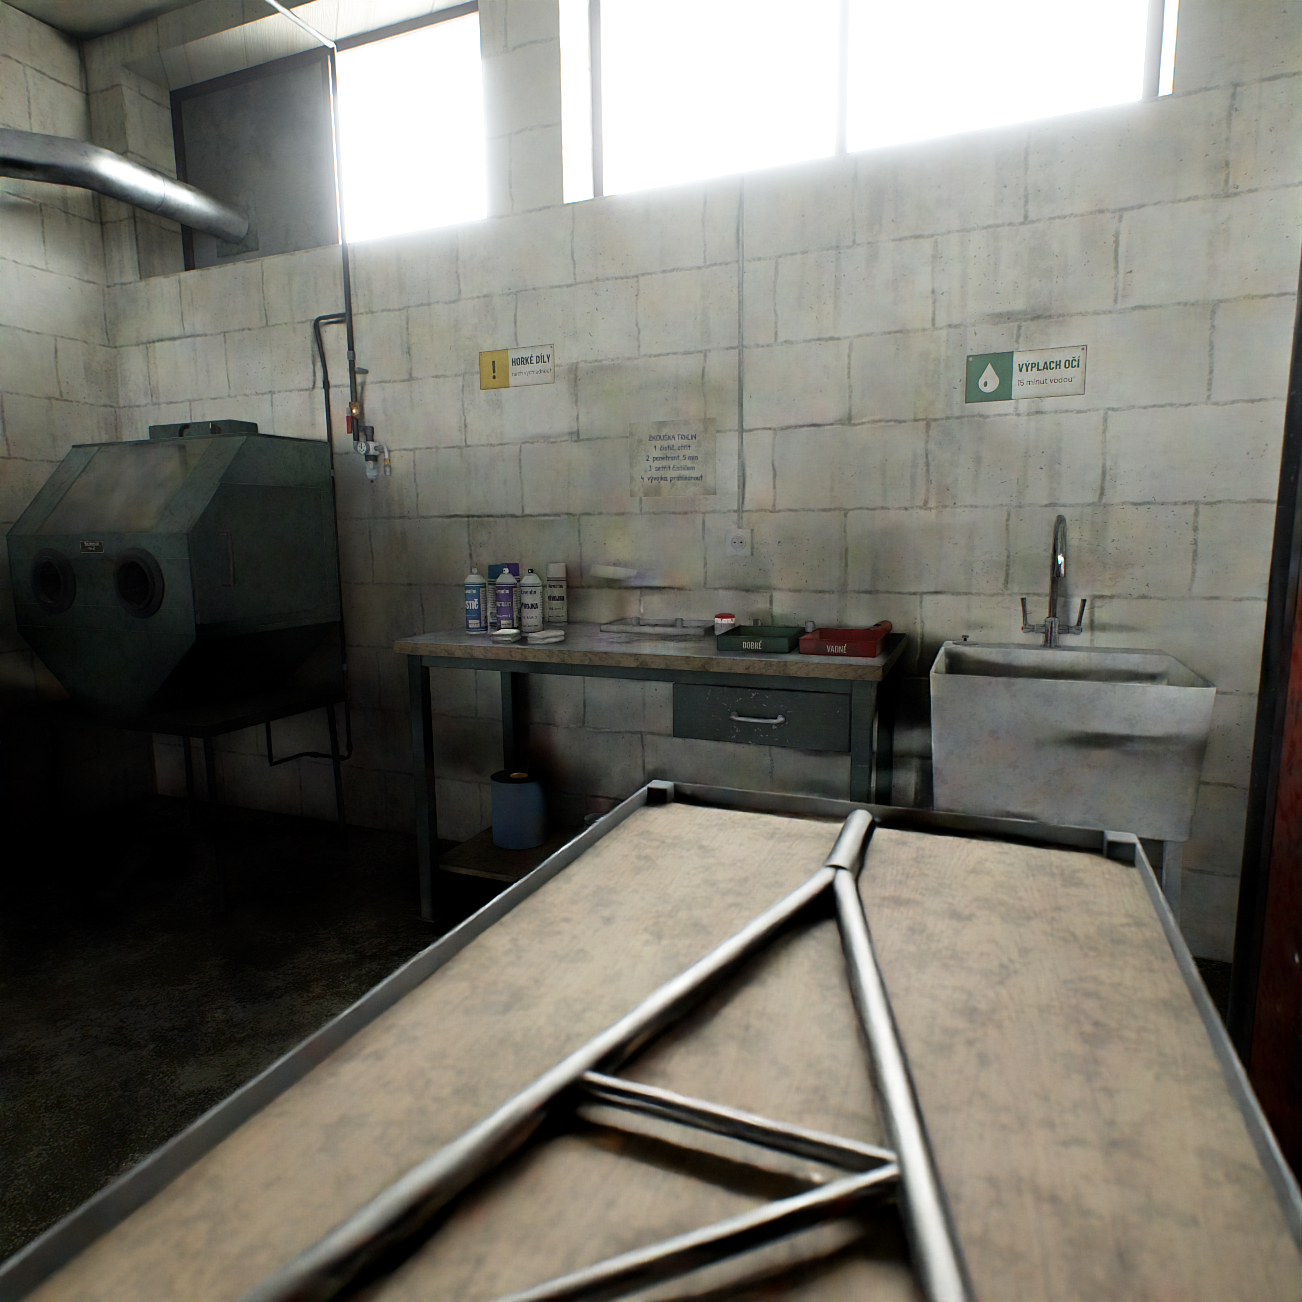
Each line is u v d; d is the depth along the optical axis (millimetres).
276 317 3221
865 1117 488
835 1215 402
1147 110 2085
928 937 701
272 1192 438
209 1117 467
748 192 2482
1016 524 2329
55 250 3344
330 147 3279
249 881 2881
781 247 2468
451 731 3175
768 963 663
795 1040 563
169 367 3471
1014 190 2219
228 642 2611
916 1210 393
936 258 2314
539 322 2800
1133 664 2159
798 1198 405
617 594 2829
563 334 2773
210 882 2880
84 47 3407
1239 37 1997
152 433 2953
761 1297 375
